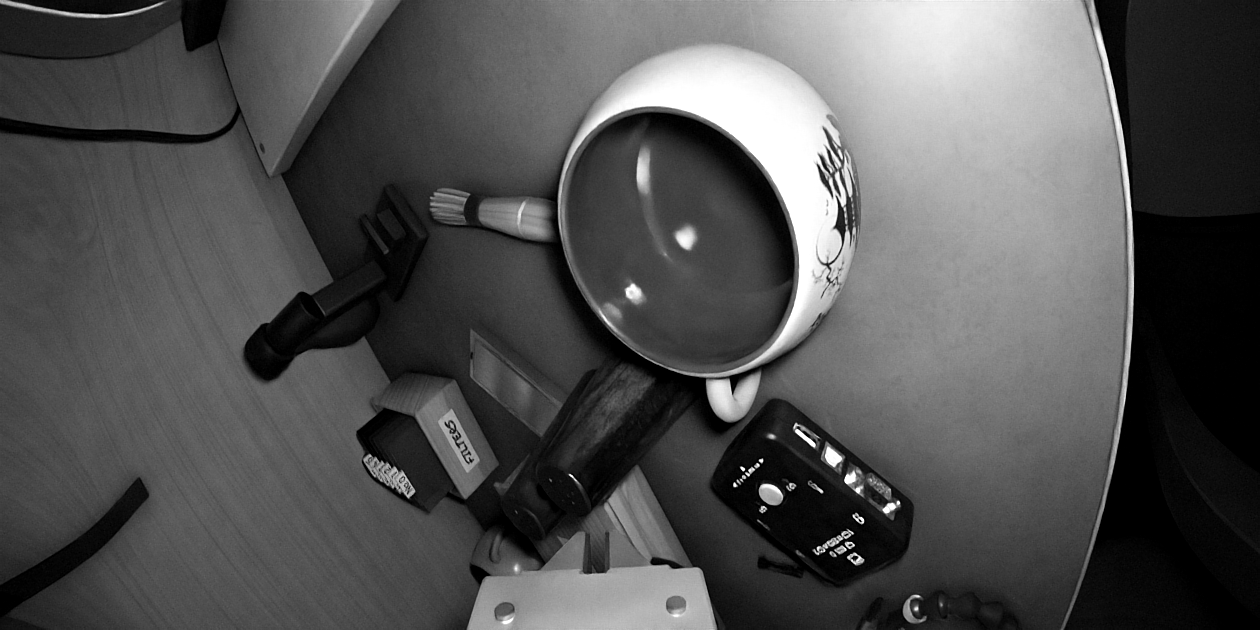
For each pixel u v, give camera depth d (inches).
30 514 9.18
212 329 15.82
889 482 8.61
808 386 8.66
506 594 5.27
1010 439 6.76
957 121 5.33
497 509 21.52
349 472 19.72
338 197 15.74
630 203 8.24
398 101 11.31
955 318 6.52
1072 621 29.37
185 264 15.04
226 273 16.38
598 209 7.75
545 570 6.55
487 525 23.73
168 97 13.97
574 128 8.79
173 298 14.60
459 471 17.05
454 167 11.30
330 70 10.87
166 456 13.79
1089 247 4.87
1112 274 4.74
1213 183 13.56
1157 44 12.79
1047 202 5.04
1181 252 21.93
